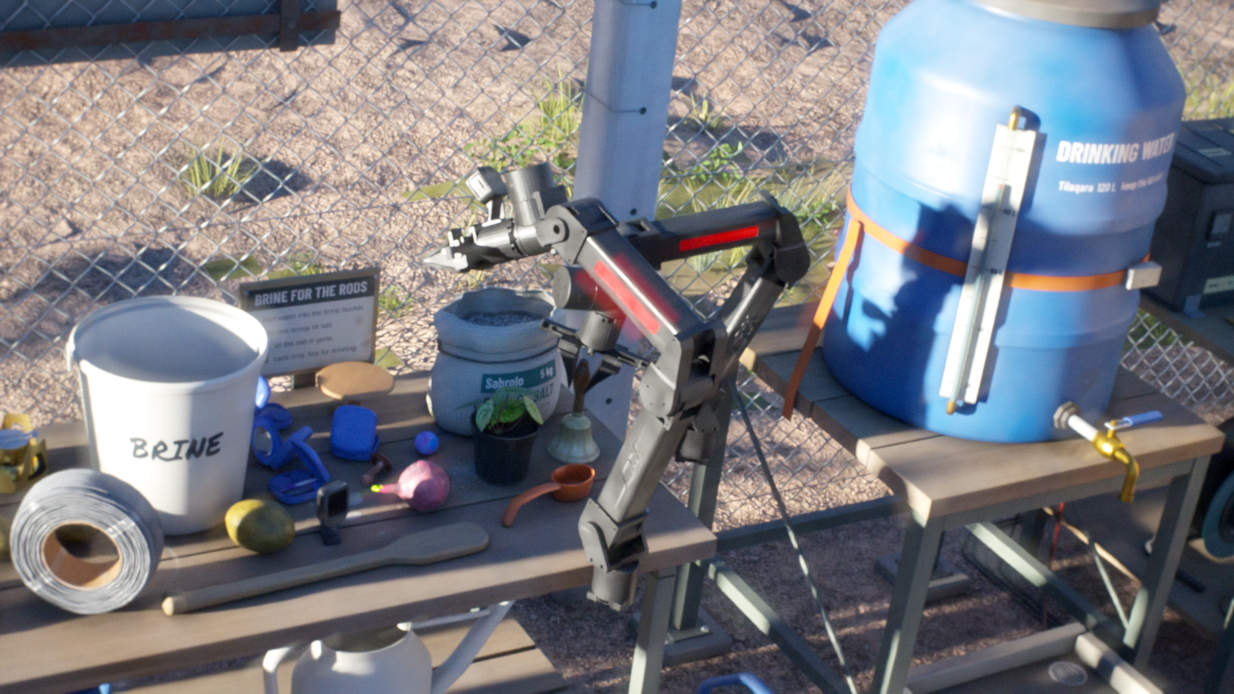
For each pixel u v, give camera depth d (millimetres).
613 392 3555
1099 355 3053
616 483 2451
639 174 3349
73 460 2702
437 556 2573
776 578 3919
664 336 2316
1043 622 3868
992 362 2993
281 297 2866
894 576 3932
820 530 4107
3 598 2383
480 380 2844
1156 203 2976
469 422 2873
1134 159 2870
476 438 2754
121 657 2307
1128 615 3937
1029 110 2803
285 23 3015
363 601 2478
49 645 2309
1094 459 3063
